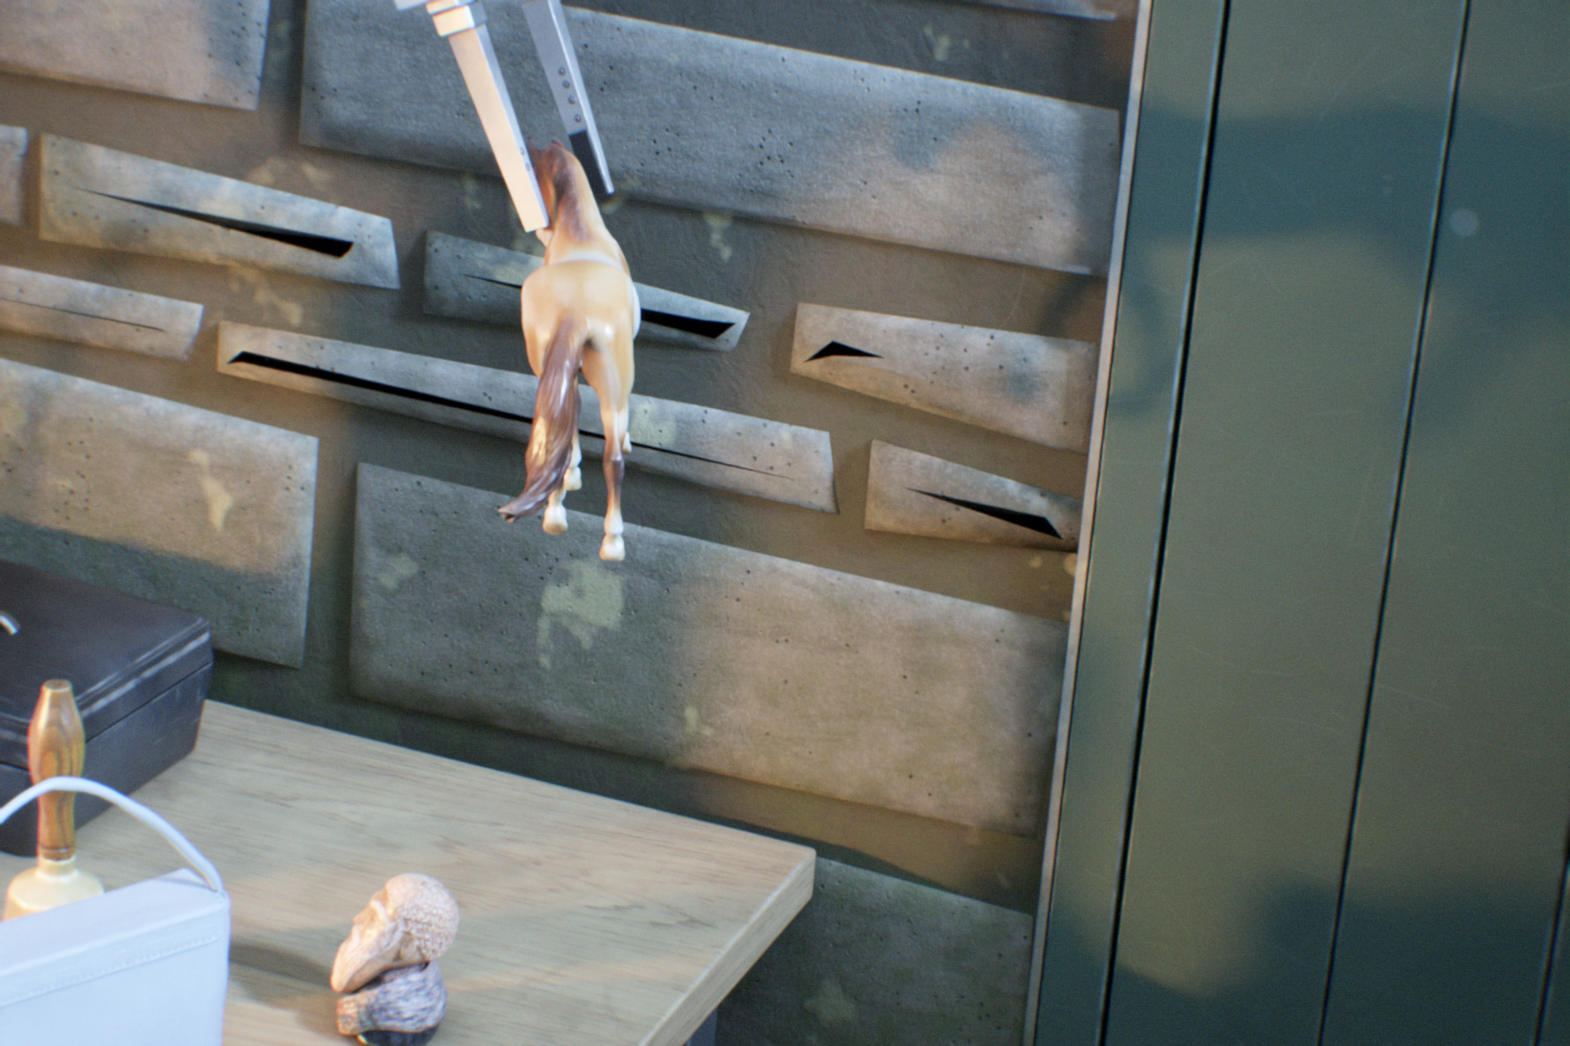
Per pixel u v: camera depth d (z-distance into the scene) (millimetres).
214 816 2266
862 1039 2326
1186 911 2224
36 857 2209
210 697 2413
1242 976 2225
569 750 2338
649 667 2296
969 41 2116
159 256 2328
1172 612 2170
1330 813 2175
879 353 2184
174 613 2296
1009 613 2213
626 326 1935
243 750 2340
